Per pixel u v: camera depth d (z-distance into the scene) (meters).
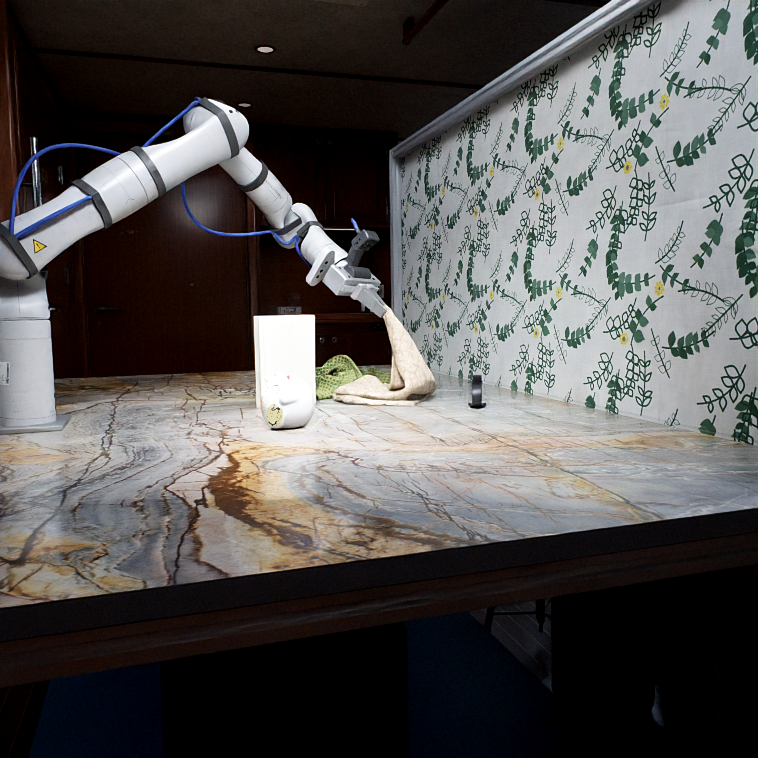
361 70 2.875
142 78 2.935
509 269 1.547
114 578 0.503
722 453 0.883
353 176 3.879
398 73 2.919
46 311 1.140
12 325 1.099
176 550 0.559
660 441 0.964
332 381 1.495
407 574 0.545
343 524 0.619
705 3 0.976
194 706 0.924
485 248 1.654
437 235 1.929
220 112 1.232
